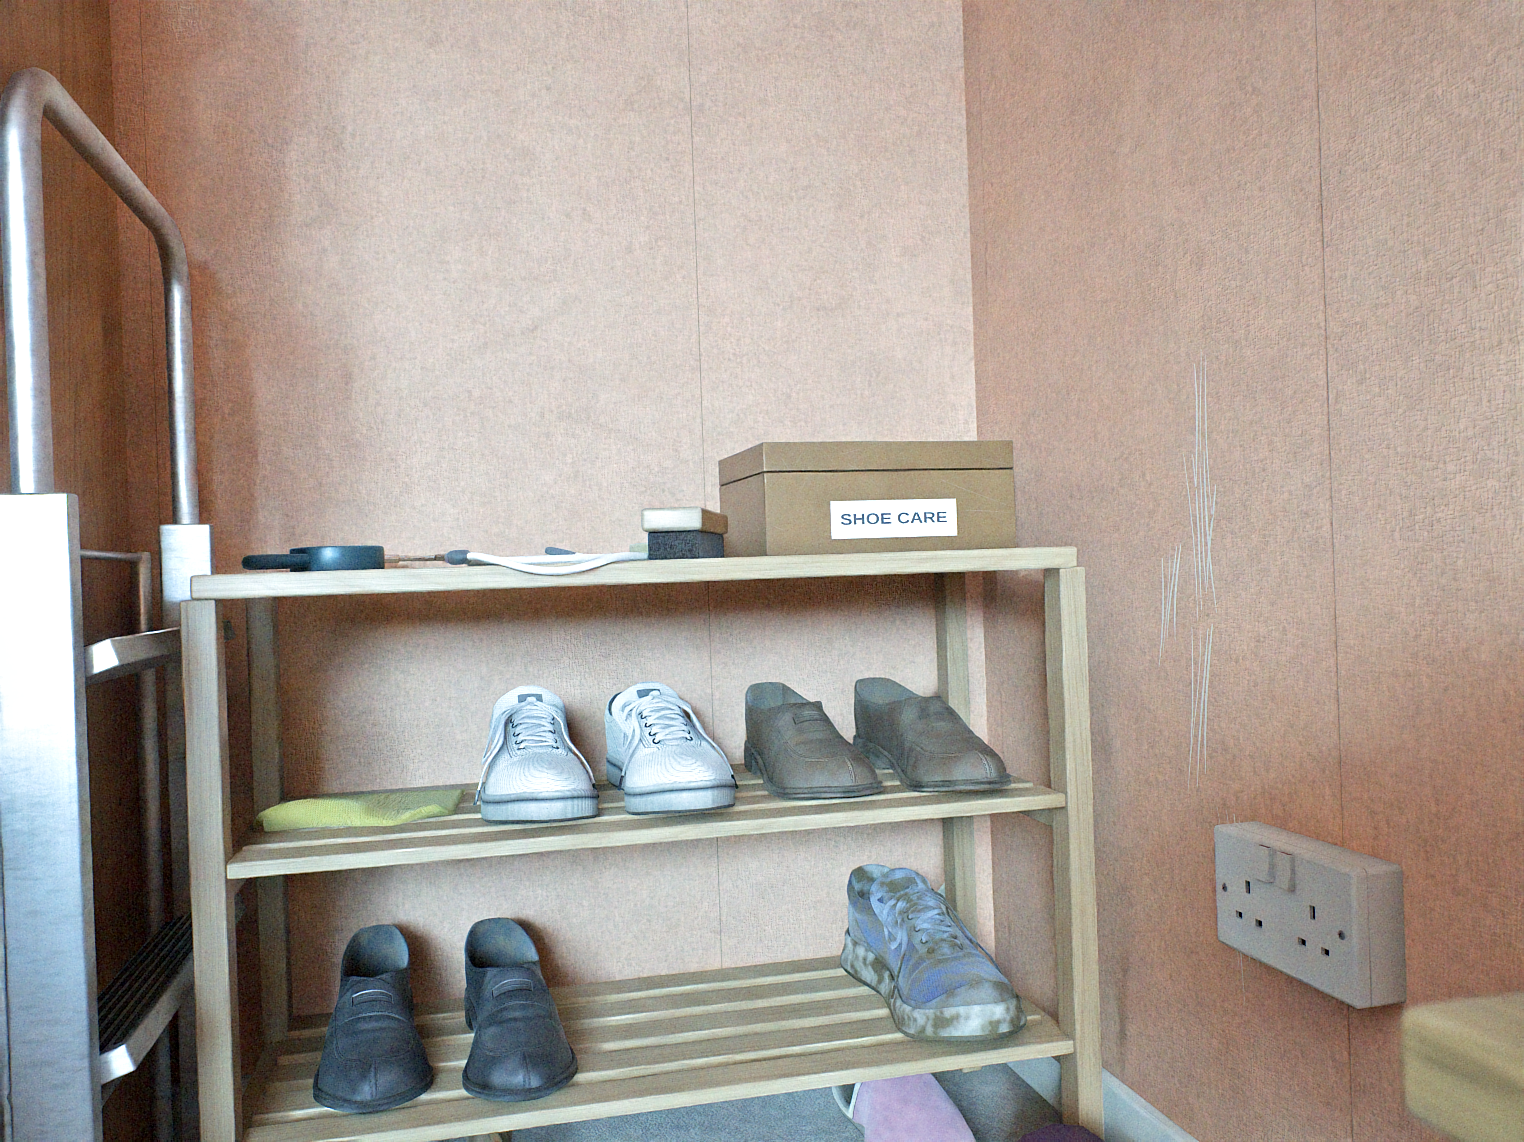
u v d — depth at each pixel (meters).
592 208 1.258
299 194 1.193
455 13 1.227
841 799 1.054
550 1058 0.963
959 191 1.351
